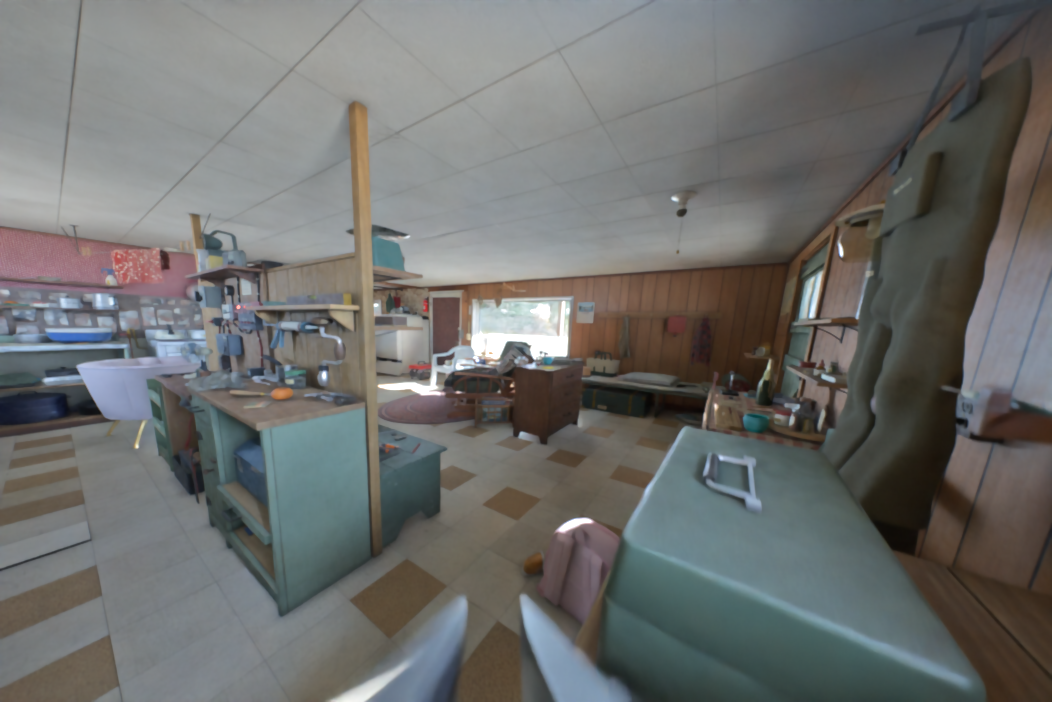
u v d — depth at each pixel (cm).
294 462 94.1
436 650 6.3
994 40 70.0
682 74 81.7
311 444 97.5
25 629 91.2
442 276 447.0
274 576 103.3
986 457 57.0
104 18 70.6
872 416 58.0
